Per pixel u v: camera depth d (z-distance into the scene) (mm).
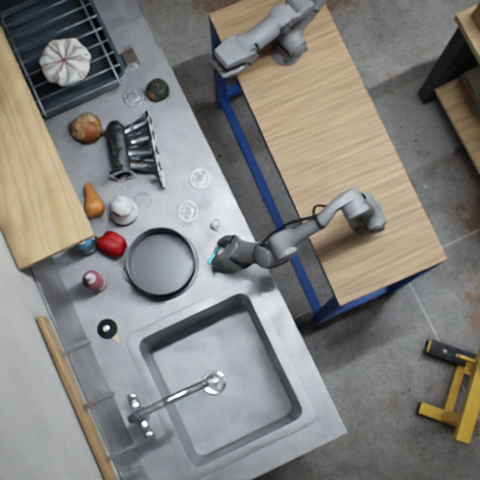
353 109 2615
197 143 2549
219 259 2365
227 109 3365
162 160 2540
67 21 2619
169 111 2568
